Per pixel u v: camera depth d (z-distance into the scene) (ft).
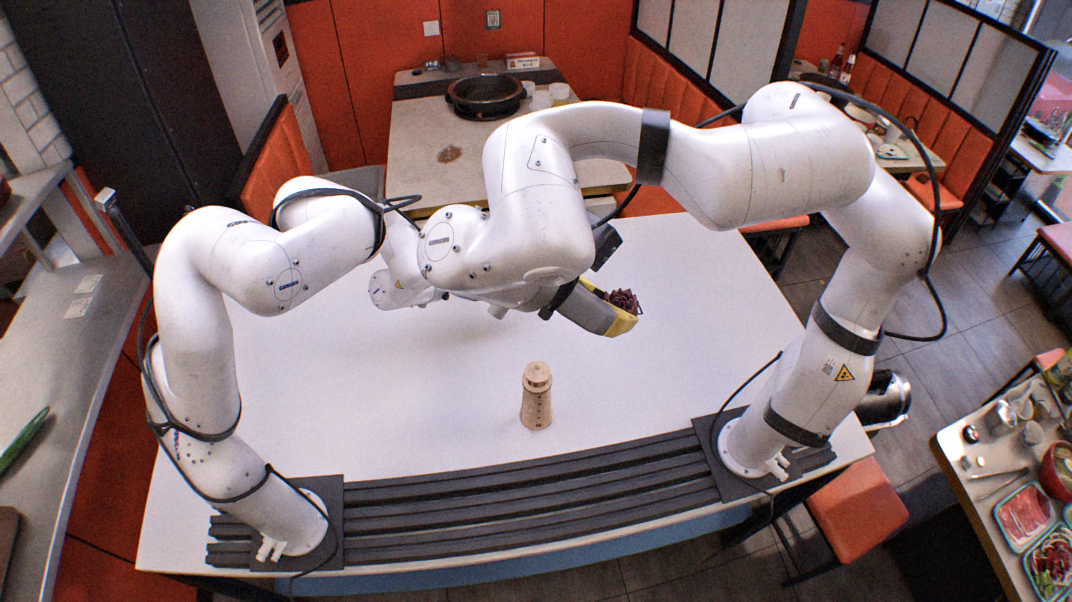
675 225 4.353
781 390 1.762
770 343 3.372
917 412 5.732
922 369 6.258
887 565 4.298
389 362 3.336
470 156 5.969
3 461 2.082
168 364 1.365
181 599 3.715
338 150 9.353
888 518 3.499
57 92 2.788
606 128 1.206
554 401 3.104
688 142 1.075
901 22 7.666
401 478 2.602
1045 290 6.931
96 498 3.009
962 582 3.173
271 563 2.183
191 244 1.378
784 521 4.913
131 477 3.578
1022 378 5.876
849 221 1.283
